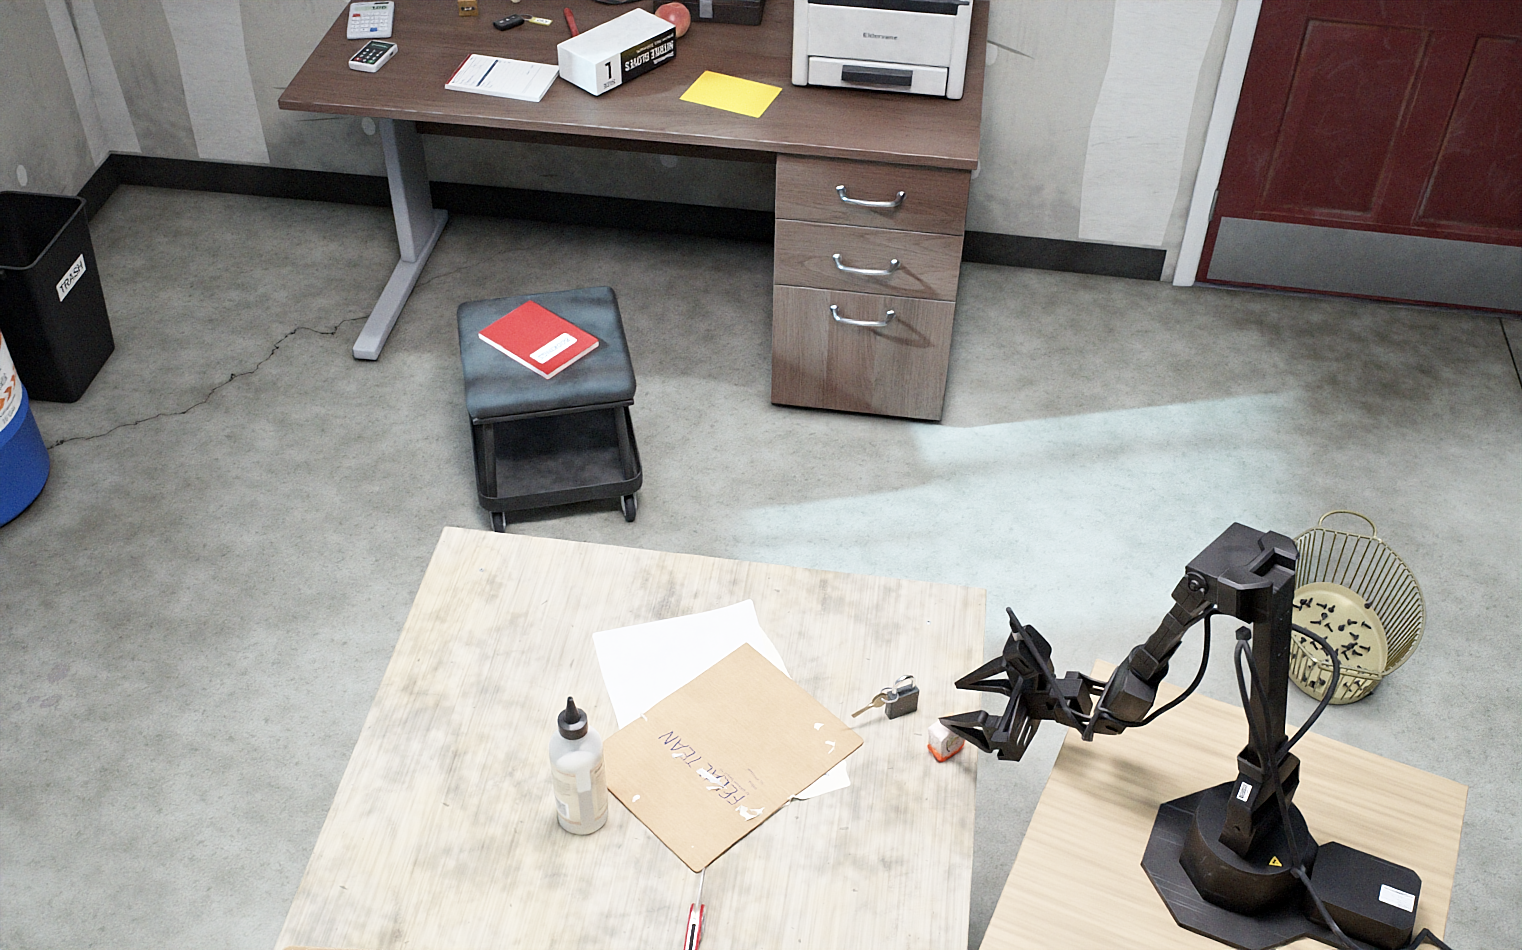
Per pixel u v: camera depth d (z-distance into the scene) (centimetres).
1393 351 396.1
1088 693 179.9
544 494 335.3
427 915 173.9
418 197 405.8
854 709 196.0
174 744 300.9
